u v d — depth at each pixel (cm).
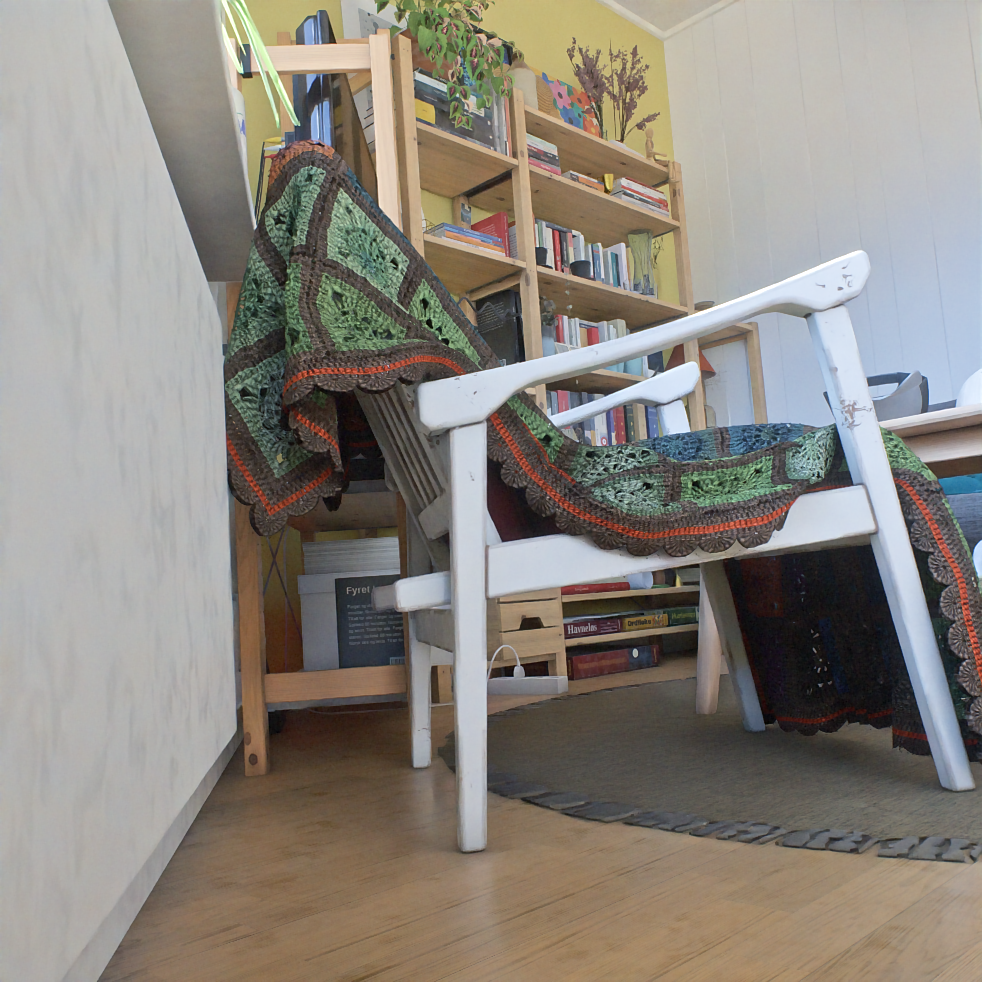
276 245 109.3
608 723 185.4
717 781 125.2
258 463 106.2
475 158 287.6
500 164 292.8
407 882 91.1
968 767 110.3
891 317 349.4
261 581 163.1
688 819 106.3
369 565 215.1
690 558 108.0
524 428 109.0
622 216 340.7
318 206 106.9
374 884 91.2
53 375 32.4
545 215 335.0
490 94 294.5
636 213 338.8
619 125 391.6
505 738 175.2
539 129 313.3
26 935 26.7
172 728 53.5
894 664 124.1
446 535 147.8
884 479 112.9
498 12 346.9
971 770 110.4
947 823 97.4
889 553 111.9
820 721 149.8
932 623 117.4
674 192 356.7
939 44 340.4
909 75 347.5
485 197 316.4
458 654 102.2
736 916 75.8
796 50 379.0
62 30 36.0
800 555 148.2
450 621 112.1
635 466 111.3
